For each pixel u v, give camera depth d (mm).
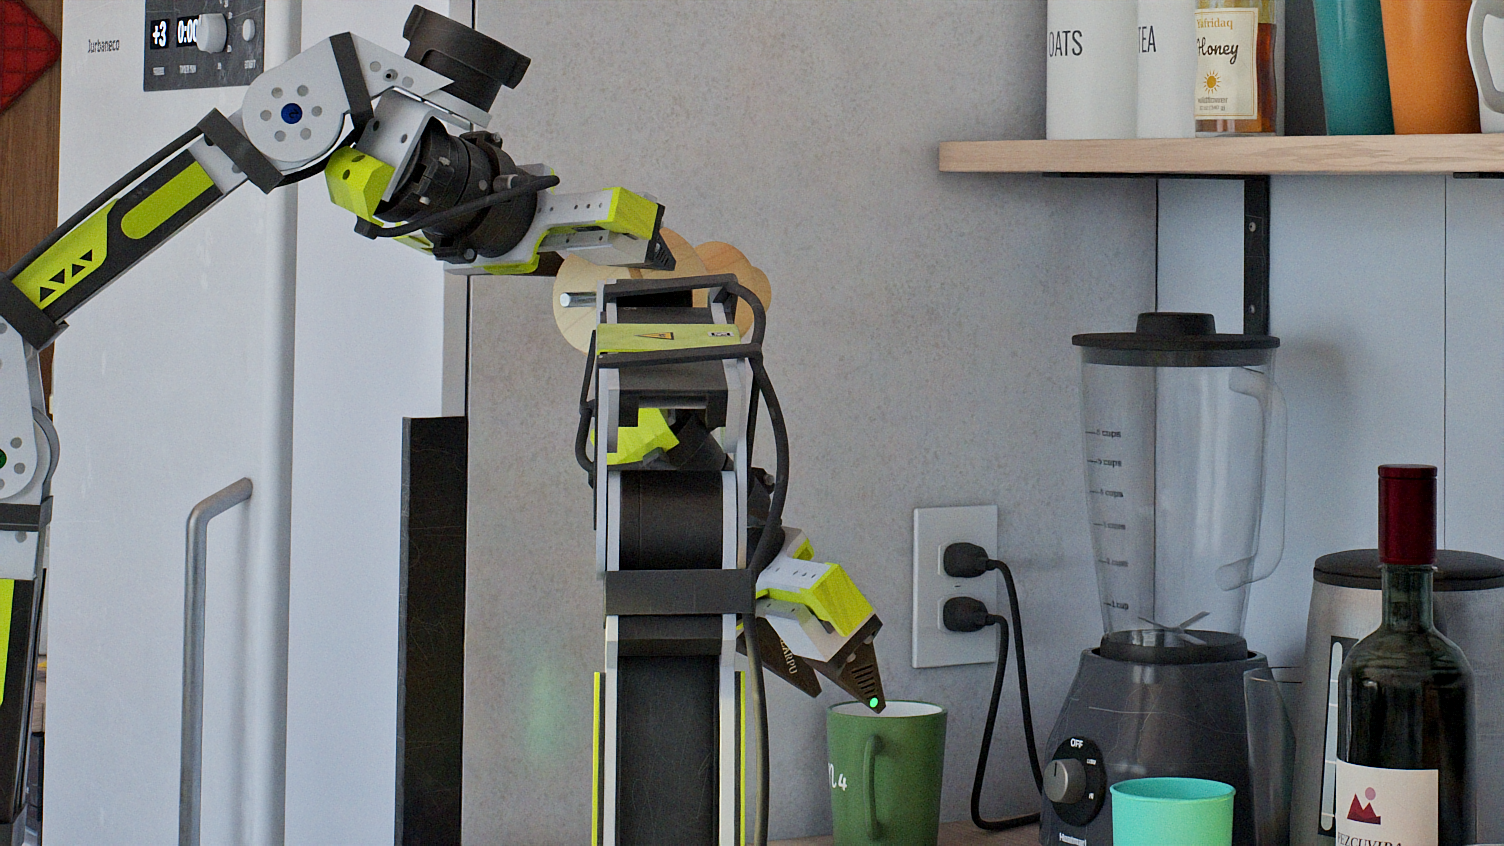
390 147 1950
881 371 2483
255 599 2561
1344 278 2422
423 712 2285
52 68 4673
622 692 1589
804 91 2459
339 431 2454
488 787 2307
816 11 2467
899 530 2485
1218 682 2318
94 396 2903
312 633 2483
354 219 2445
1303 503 2452
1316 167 2122
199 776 2546
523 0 2345
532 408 2336
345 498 2440
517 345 2332
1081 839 2312
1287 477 2470
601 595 2358
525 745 2323
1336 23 2256
